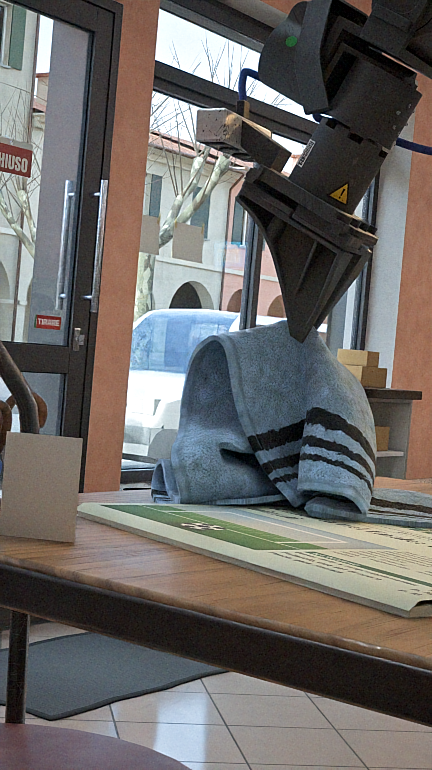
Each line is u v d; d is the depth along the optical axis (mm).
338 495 899
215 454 882
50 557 656
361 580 620
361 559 692
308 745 3215
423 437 6661
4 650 3899
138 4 4465
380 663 509
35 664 3763
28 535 713
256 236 5518
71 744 1216
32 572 635
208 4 5044
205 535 727
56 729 1265
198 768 2966
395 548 758
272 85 961
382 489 959
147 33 4519
